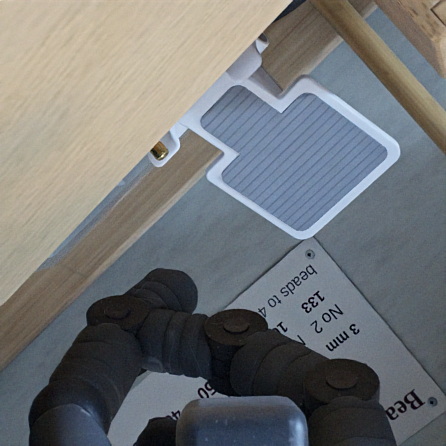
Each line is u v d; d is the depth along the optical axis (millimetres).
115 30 154
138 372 281
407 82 538
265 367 266
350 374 258
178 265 702
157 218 670
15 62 139
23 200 191
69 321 740
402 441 661
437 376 648
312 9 607
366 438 238
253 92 457
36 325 707
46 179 190
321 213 497
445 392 648
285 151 476
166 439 300
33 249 224
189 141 647
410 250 643
